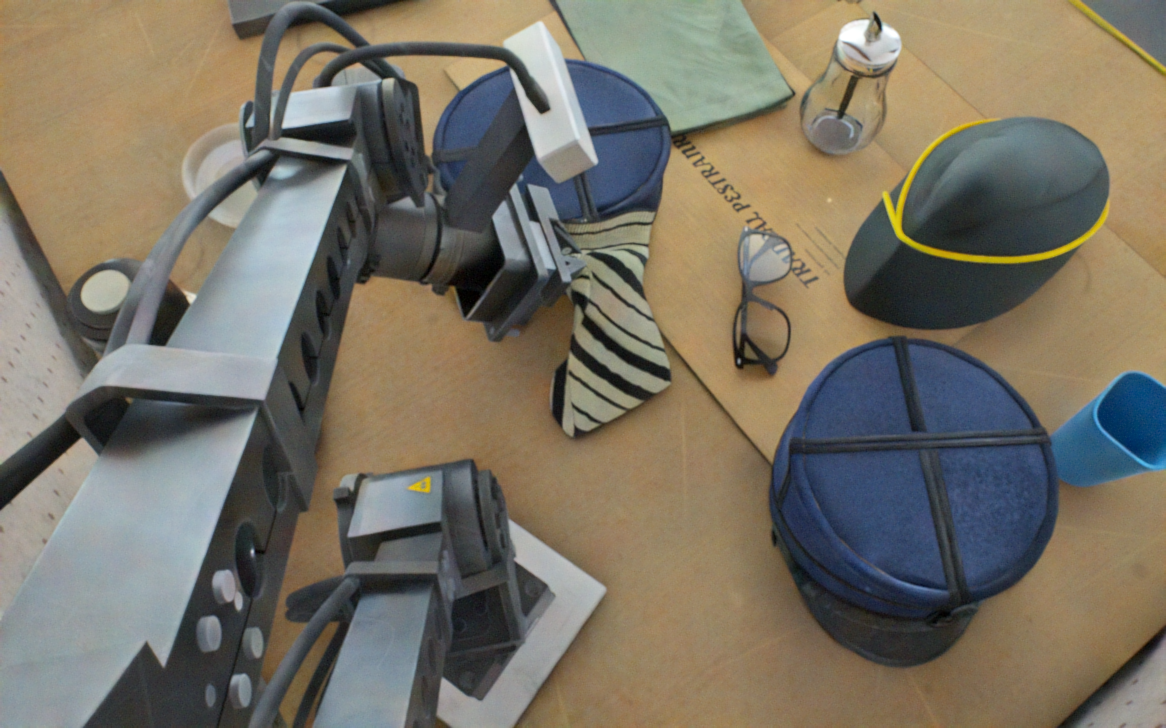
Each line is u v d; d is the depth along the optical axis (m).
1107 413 0.639
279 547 0.185
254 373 0.195
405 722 0.273
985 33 0.853
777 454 0.621
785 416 0.677
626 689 0.595
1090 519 0.648
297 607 0.387
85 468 0.587
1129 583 0.628
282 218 0.291
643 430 0.675
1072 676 0.601
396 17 0.857
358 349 0.703
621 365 0.653
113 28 0.849
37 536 0.465
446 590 0.404
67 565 0.148
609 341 0.641
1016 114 0.810
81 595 0.141
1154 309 0.724
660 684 0.597
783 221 0.753
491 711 0.578
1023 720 0.588
